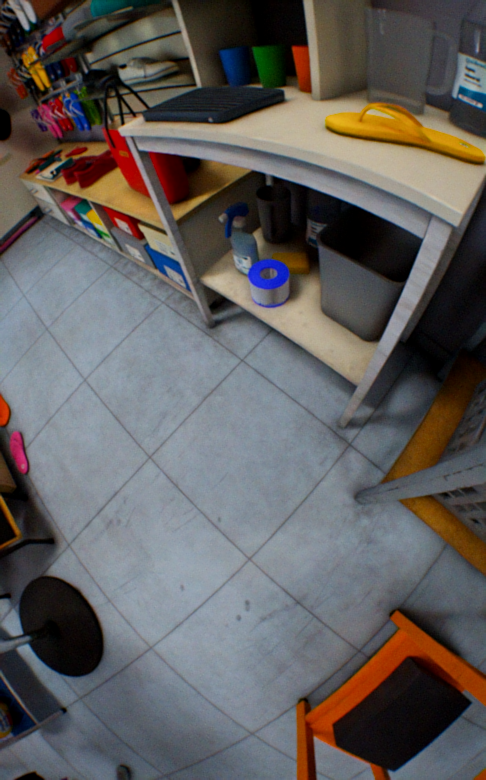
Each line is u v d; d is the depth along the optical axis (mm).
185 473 917
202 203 719
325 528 783
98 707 640
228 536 825
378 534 745
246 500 854
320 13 174
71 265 1448
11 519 773
